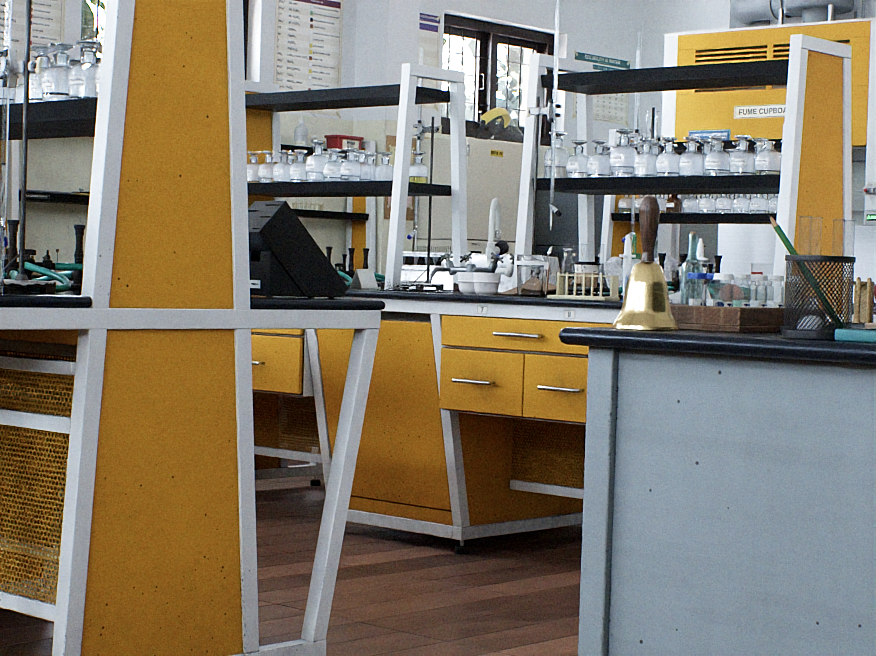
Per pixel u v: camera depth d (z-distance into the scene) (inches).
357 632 170.73
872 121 391.01
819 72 204.48
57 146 337.39
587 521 89.89
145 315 135.10
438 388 217.75
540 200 430.45
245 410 142.95
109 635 134.28
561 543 231.91
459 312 212.83
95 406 132.09
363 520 231.29
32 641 161.69
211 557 141.37
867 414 79.87
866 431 79.90
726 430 84.90
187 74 137.47
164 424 137.32
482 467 222.62
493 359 209.36
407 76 241.79
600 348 89.34
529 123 226.81
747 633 84.10
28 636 163.77
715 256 221.78
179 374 138.19
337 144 383.07
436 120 414.35
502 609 184.80
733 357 84.63
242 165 141.60
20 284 133.35
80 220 342.04
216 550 141.72
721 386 85.08
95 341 131.84
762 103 409.91
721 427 85.09
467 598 190.46
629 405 88.72
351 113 394.06
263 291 150.04
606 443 89.09
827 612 81.23
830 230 207.75
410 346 219.70
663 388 87.34
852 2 419.72
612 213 338.25
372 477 229.11
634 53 469.30
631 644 88.64
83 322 130.92
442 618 178.97
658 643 87.54
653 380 87.74
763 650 83.51
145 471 136.15
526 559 218.01
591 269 214.67
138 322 134.64
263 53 374.37
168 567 138.20
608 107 462.02
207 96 139.03
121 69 132.48
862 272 239.92
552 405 203.43
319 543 151.28
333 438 232.64
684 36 424.38
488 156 392.80
